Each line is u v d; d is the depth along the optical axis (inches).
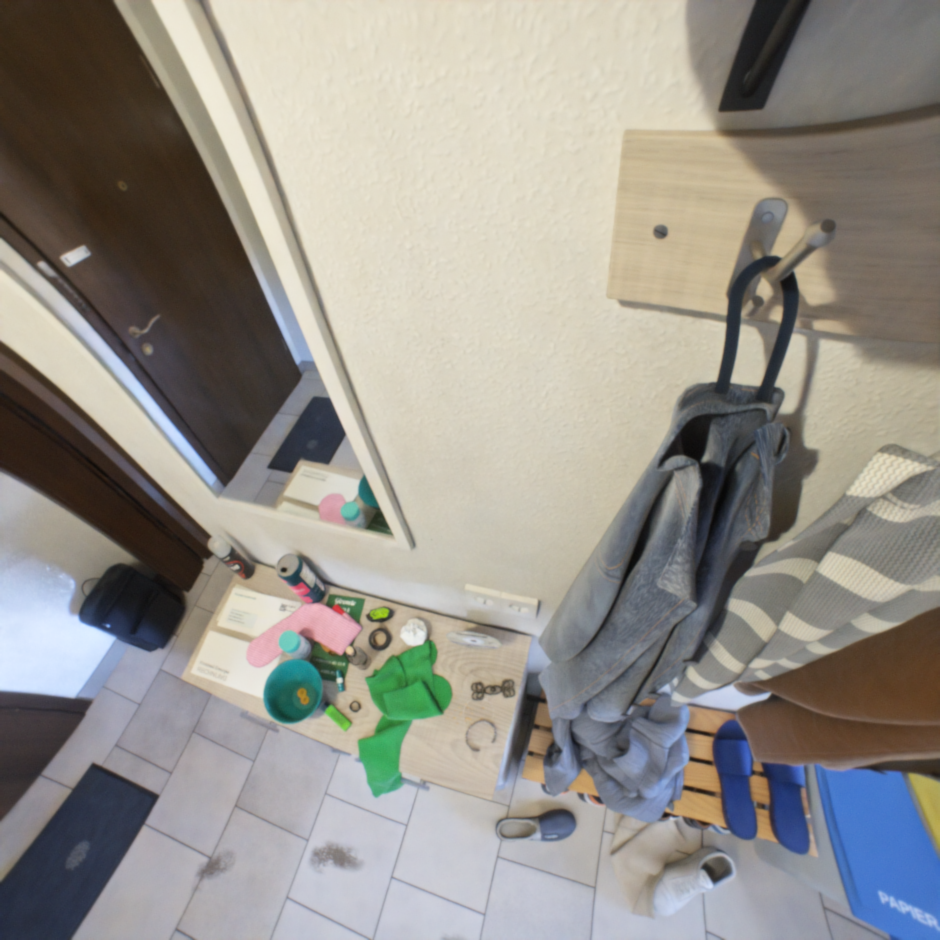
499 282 13.09
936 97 7.35
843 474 14.74
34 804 61.50
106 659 71.43
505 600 32.83
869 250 8.61
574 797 56.59
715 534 13.16
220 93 9.67
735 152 7.97
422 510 26.11
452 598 37.00
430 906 50.34
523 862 52.38
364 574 38.51
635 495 13.28
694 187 8.72
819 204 8.23
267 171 11.39
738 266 9.71
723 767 39.85
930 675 15.41
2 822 60.81
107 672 71.88
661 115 8.32
